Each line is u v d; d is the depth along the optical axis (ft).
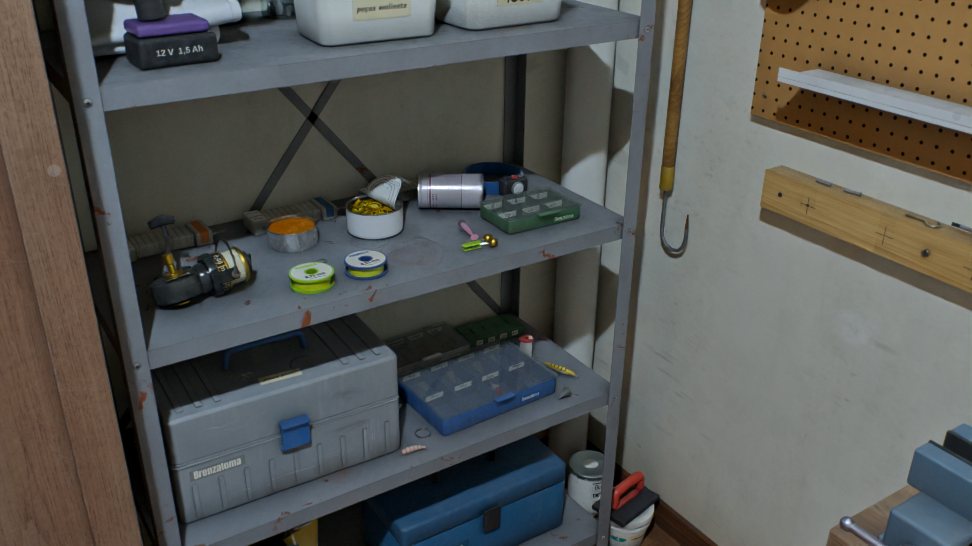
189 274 4.445
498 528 6.262
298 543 5.426
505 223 5.335
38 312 3.313
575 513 6.767
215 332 4.283
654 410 6.957
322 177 5.734
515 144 6.454
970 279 4.397
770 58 5.177
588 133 6.346
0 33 2.890
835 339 5.347
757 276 5.747
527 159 6.587
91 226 5.063
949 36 4.278
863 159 4.905
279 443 4.965
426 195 5.576
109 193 3.752
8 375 3.340
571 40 4.774
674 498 7.005
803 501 5.869
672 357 6.631
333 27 4.228
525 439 6.651
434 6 4.453
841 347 5.324
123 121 4.944
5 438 3.423
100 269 4.875
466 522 6.066
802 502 5.878
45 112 3.049
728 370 6.169
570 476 7.277
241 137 5.344
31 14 2.917
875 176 4.868
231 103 5.234
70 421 3.511
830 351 5.399
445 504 6.003
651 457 7.129
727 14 5.456
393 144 5.926
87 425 3.556
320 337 5.328
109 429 3.613
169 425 4.572
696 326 6.335
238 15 4.178
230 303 4.544
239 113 5.282
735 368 6.108
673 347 6.595
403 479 5.312
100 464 3.650
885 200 4.851
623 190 6.654
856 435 5.383
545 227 5.452
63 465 3.592
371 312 6.340
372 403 5.206
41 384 3.420
